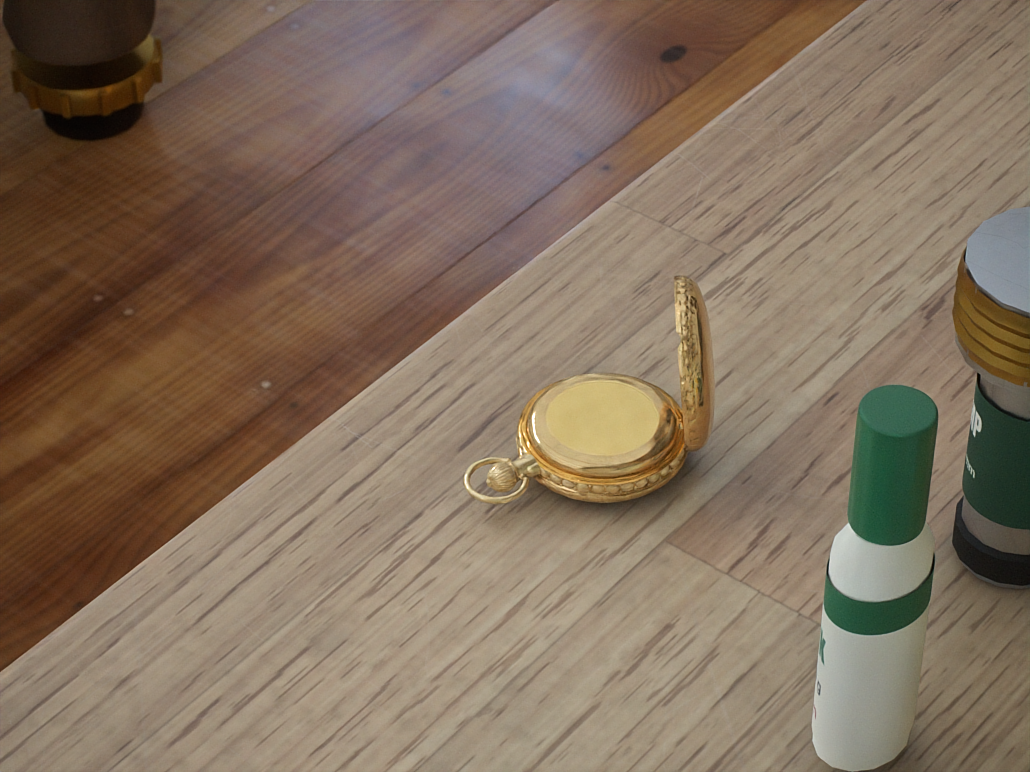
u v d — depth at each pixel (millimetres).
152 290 1967
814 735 449
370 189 2060
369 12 2255
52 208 2047
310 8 2261
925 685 468
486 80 2174
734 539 497
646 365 536
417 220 2029
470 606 485
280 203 2048
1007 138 595
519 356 539
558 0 2265
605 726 462
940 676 470
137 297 1961
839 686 435
